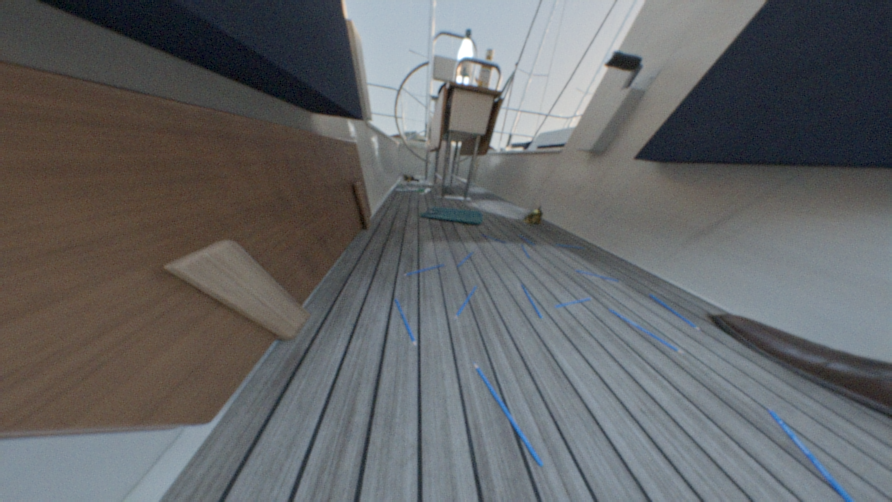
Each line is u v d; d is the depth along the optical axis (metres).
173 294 0.128
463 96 0.799
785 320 0.343
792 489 0.161
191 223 0.138
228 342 0.166
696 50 0.456
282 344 0.229
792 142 0.290
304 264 0.277
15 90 0.077
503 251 0.545
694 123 0.392
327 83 0.216
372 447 0.158
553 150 0.918
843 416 0.220
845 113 0.251
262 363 0.208
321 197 0.324
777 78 0.299
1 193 0.075
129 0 0.087
